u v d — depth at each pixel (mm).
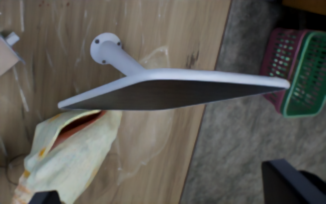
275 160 106
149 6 525
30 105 505
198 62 603
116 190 635
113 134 499
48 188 441
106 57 484
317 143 2583
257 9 1830
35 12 459
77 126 537
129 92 317
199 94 344
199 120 656
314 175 99
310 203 78
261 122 2189
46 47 483
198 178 2133
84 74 522
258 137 2233
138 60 552
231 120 2061
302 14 1991
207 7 569
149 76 250
